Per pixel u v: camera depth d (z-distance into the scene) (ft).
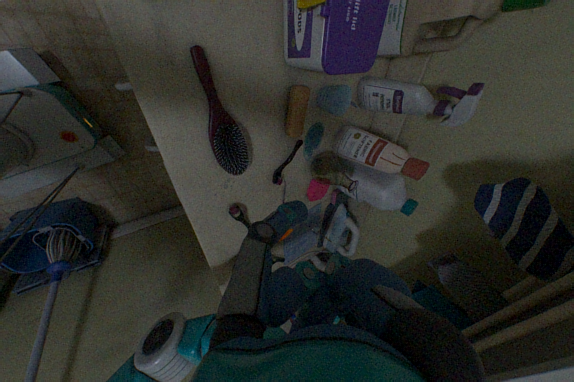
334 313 0.252
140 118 3.099
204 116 1.005
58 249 2.503
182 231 3.687
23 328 2.306
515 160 1.245
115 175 3.303
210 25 0.829
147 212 3.966
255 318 0.181
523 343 1.225
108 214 3.556
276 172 1.499
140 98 0.819
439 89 1.153
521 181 1.018
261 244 0.252
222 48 0.897
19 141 1.922
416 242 2.029
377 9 0.827
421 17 1.010
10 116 1.903
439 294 1.545
